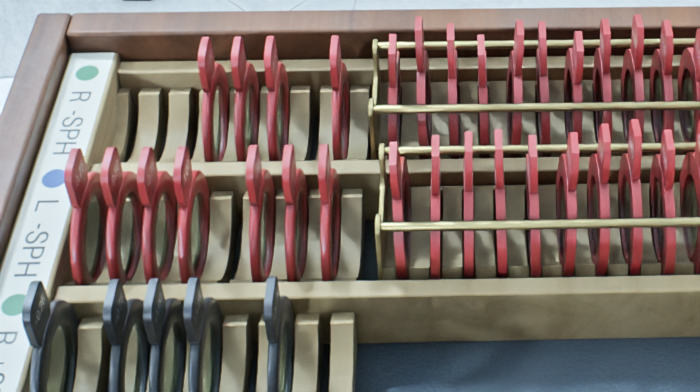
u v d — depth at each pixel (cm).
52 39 43.6
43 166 40.3
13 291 36.7
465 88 44.1
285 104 44.0
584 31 44.5
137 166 40.8
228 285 37.4
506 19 44.7
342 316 37.4
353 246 40.2
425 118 40.9
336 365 36.9
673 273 38.2
